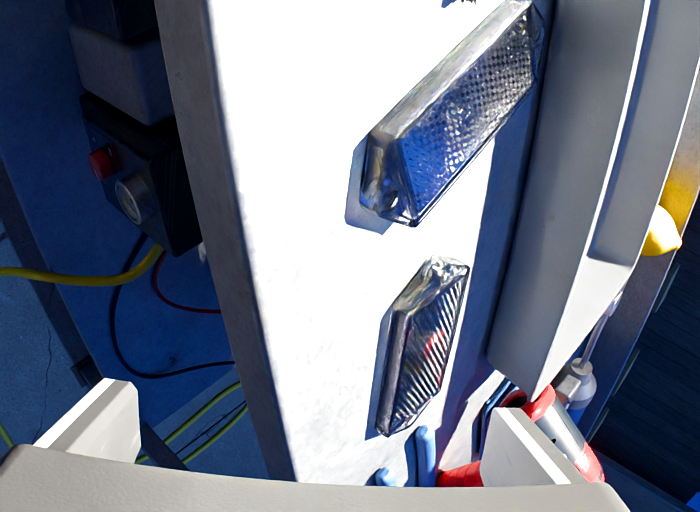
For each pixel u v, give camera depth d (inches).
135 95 20.23
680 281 128.77
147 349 39.02
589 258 20.49
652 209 18.56
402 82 8.02
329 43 6.64
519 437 4.88
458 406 17.41
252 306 8.01
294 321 8.69
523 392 16.87
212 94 5.93
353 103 7.46
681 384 142.01
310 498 2.94
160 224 22.21
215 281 8.51
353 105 7.48
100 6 16.80
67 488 2.67
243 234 7.14
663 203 23.59
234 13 5.47
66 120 27.35
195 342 42.51
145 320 37.75
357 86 7.36
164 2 5.68
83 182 29.78
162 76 20.27
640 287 26.66
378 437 13.54
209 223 7.60
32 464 2.80
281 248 7.71
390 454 14.81
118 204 25.07
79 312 33.22
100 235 32.16
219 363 41.21
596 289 19.33
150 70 19.76
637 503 162.53
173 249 22.71
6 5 22.04
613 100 10.26
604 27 9.70
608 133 10.66
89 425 4.28
